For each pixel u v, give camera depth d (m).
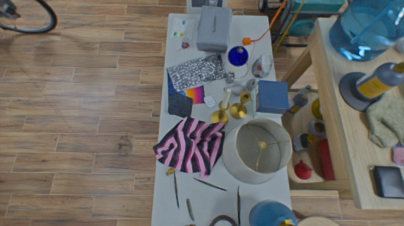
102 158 1.663
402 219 1.562
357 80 0.970
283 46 2.079
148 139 1.724
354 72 0.980
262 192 0.909
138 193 1.580
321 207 1.577
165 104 1.039
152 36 2.082
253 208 0.800
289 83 1.553
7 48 1.993
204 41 1.079
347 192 0.864
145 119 1.783
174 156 0.927
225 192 0.905
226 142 0.913
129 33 2.088
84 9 2.179
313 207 1.576
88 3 2.209
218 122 0.989
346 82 0.957
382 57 1.023
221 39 1.083
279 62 2.013
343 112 0.918
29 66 1.932
